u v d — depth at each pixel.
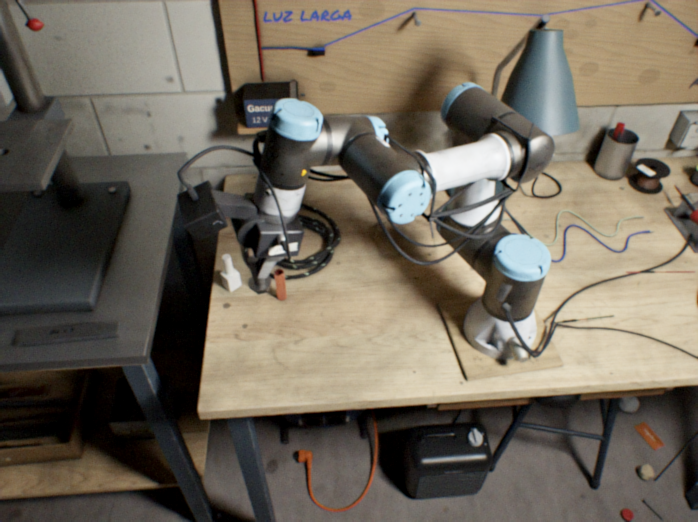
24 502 1.600
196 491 1.410
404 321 1.081
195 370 1.705
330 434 1.758
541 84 0.911
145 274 1.064
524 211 1.312
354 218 1.288
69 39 1.135
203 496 1.466
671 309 1.109
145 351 0.943
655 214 1.310
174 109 1.263
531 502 1.617
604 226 1.279
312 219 1.270
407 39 1.169
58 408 1.600
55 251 1.062
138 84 1.215
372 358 1.021
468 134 0.810
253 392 0.969
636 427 1.780
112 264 1.081
